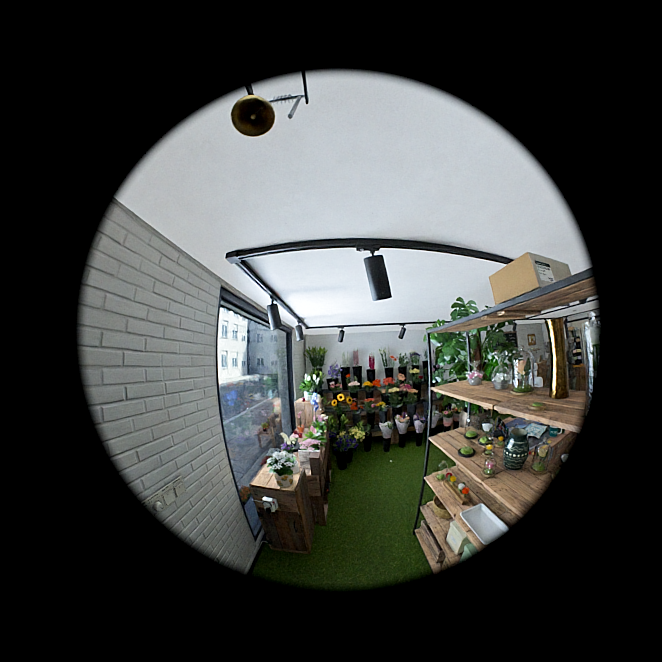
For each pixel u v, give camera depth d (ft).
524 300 1.217
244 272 3.151
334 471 7.268
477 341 4.233
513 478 1.227
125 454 0.839
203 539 1.236
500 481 1.312
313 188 1.570
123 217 0.907
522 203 1.214
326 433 7.237
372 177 1.427
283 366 9.860
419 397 11.218
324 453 5.409
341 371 12.486
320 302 5.885
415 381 11.364
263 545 2.571
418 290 4.957
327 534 3.291
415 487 5.219
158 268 1.661
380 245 2.674
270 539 2.557
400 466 7.055
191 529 1.161
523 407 1.268
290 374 9.601
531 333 13.571
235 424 12.797
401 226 2.251
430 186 1.443
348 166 1.292
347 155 1.158
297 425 7.426
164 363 1.814
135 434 1.067
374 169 1.318
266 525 2.658
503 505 1.455
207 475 2.072
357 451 9.306
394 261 3.324
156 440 1.353
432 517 2.526
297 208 1.866
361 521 3.837
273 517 2.726
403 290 4.976
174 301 2.073
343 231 2.410
